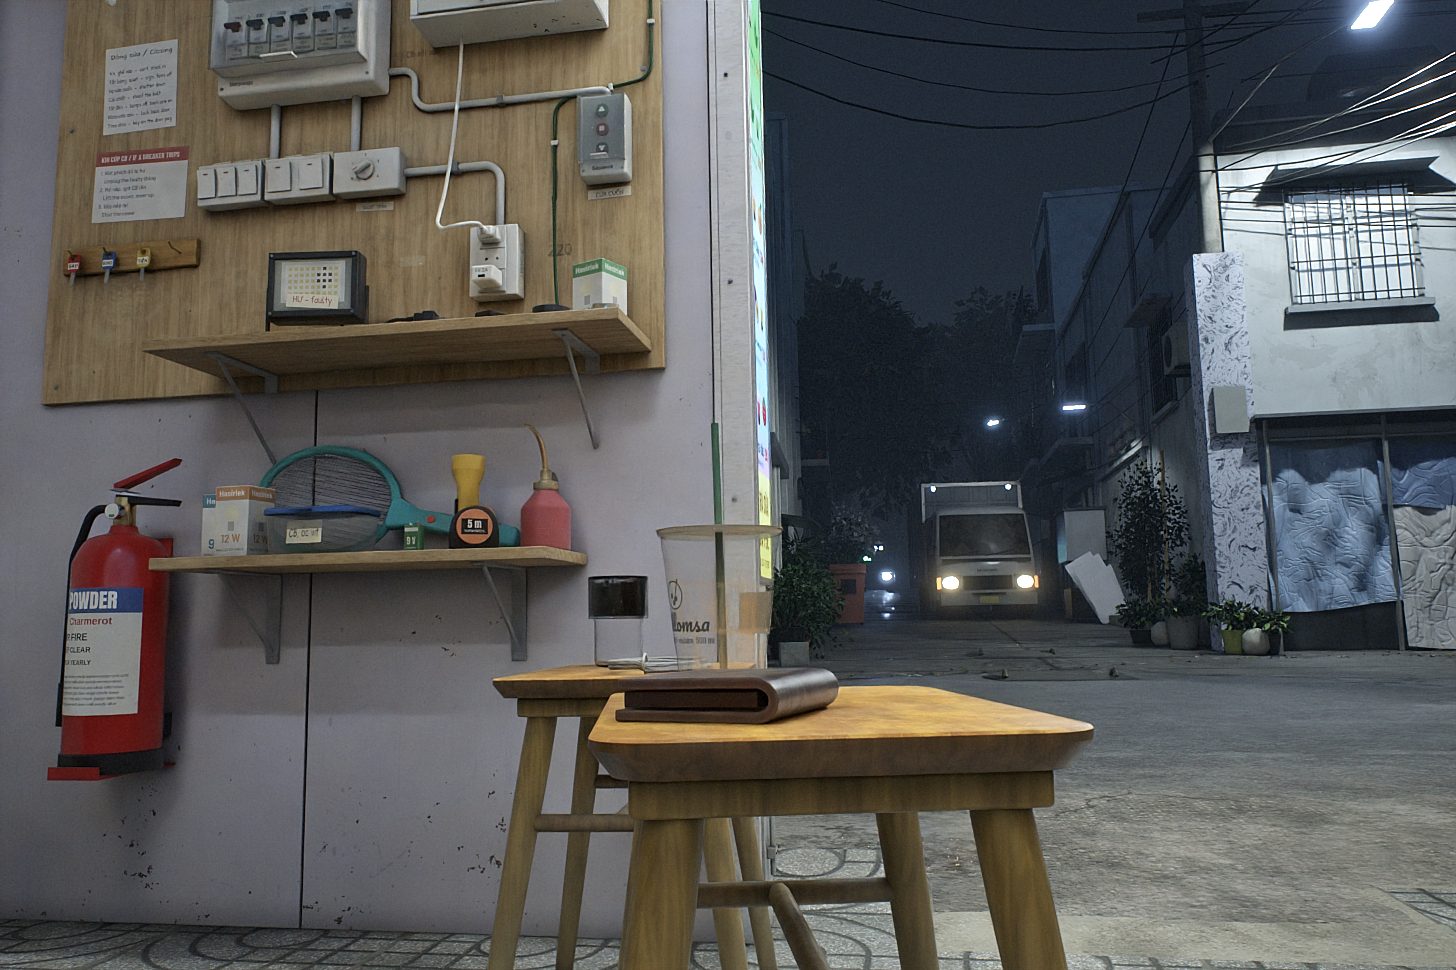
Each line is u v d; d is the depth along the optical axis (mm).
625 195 1817
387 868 1762
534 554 1573
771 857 1721
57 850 1868
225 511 1702
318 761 1805
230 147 1963
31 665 1922
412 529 1684
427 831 1757
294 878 1787
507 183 1857
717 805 545
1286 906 1810
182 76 2000
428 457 1838
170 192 1972
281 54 1831
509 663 1768
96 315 1969
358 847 1775
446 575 1806
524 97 1857
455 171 1860
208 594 1878
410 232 1878
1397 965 1493
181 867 1824
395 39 1931
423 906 1743
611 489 1774
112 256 1940
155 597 1777
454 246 1860
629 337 1684
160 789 1849
